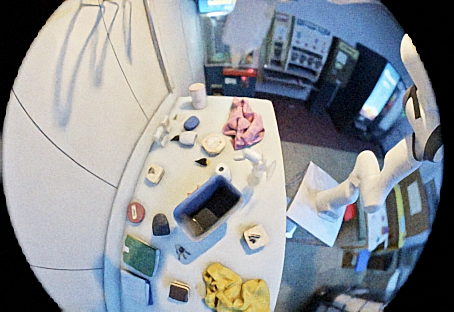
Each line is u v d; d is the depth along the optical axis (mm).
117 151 425
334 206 414
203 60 1381
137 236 407
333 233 430
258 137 646
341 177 1340
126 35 266
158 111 677
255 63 1252
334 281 590
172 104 832
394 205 494
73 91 159
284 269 866
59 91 105
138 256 332
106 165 365
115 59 282
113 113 370
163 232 385
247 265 355
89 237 222
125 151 476
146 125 614
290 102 2227
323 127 1864
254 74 1298
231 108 794
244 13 94
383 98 692
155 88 623
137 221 417
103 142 342
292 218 516
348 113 1445
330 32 705
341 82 1240
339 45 759
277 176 541
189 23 731
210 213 468
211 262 367
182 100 877
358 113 1192
